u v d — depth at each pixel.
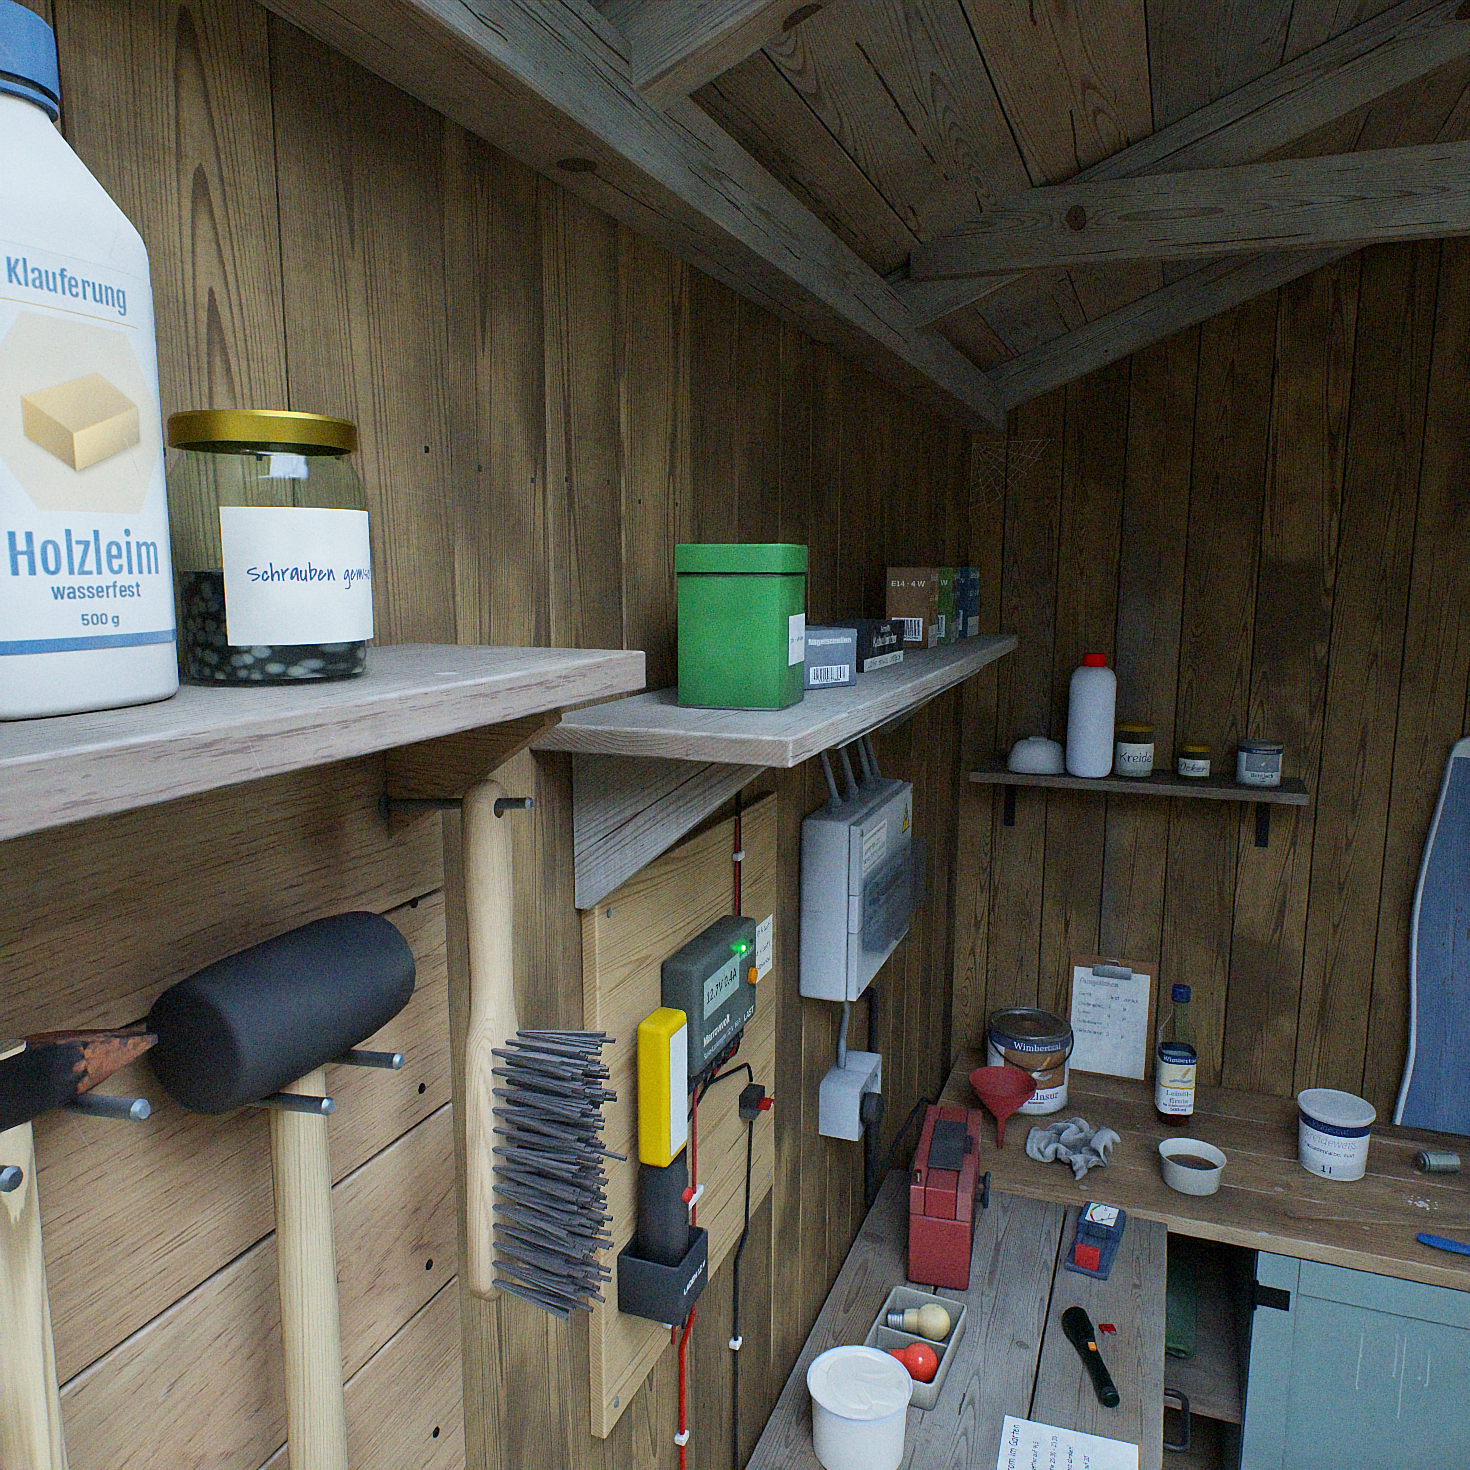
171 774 0.320
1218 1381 1.980
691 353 1.002
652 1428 1.062
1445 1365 1.751
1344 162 1.253
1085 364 2.172
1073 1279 1.612
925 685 1.087
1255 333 2.108
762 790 1.245
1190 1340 2.048
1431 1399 1.766
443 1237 0.686
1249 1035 2.288
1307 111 1.288
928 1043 2.260
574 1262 0.603
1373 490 2.075
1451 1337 1.742
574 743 0.771
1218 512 2.173
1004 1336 1.493
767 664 0.831
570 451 0.815
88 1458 0.460
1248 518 2.156
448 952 0.711
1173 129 1.339
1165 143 1.344
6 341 0.323
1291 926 2.231
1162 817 2.289
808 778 1.401
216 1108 0.452
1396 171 1.237
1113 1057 2.347
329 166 0.575
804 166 1.099
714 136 0.846
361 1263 0.615
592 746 0.766
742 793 1.187
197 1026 0.449
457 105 0.641
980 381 1.964
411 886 0.636
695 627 0.841
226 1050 0.445
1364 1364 1.794
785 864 1.336
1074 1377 1.419
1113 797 2.318
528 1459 0.845
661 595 0.973
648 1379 1.046
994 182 1.316
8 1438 0.374
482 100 0.634
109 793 0.302
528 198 0.745
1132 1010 2.340
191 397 0.504
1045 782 2.196
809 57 0.917
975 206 1.367
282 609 0.423
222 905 0.509
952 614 1.502
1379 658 2.110
